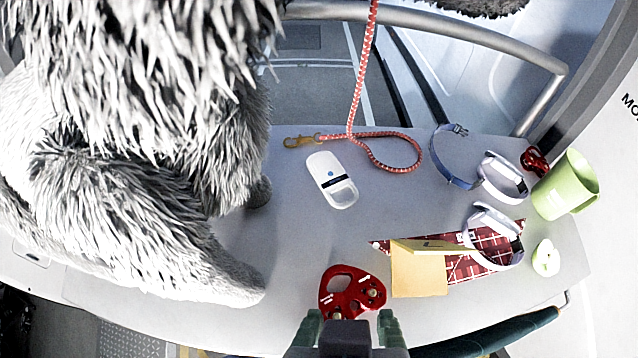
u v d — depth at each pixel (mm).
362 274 316
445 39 1359
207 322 282
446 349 329
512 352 677
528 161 473
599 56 261
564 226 399
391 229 391
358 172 455
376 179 448
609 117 371
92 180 59
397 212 410
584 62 308
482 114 1079
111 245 68
